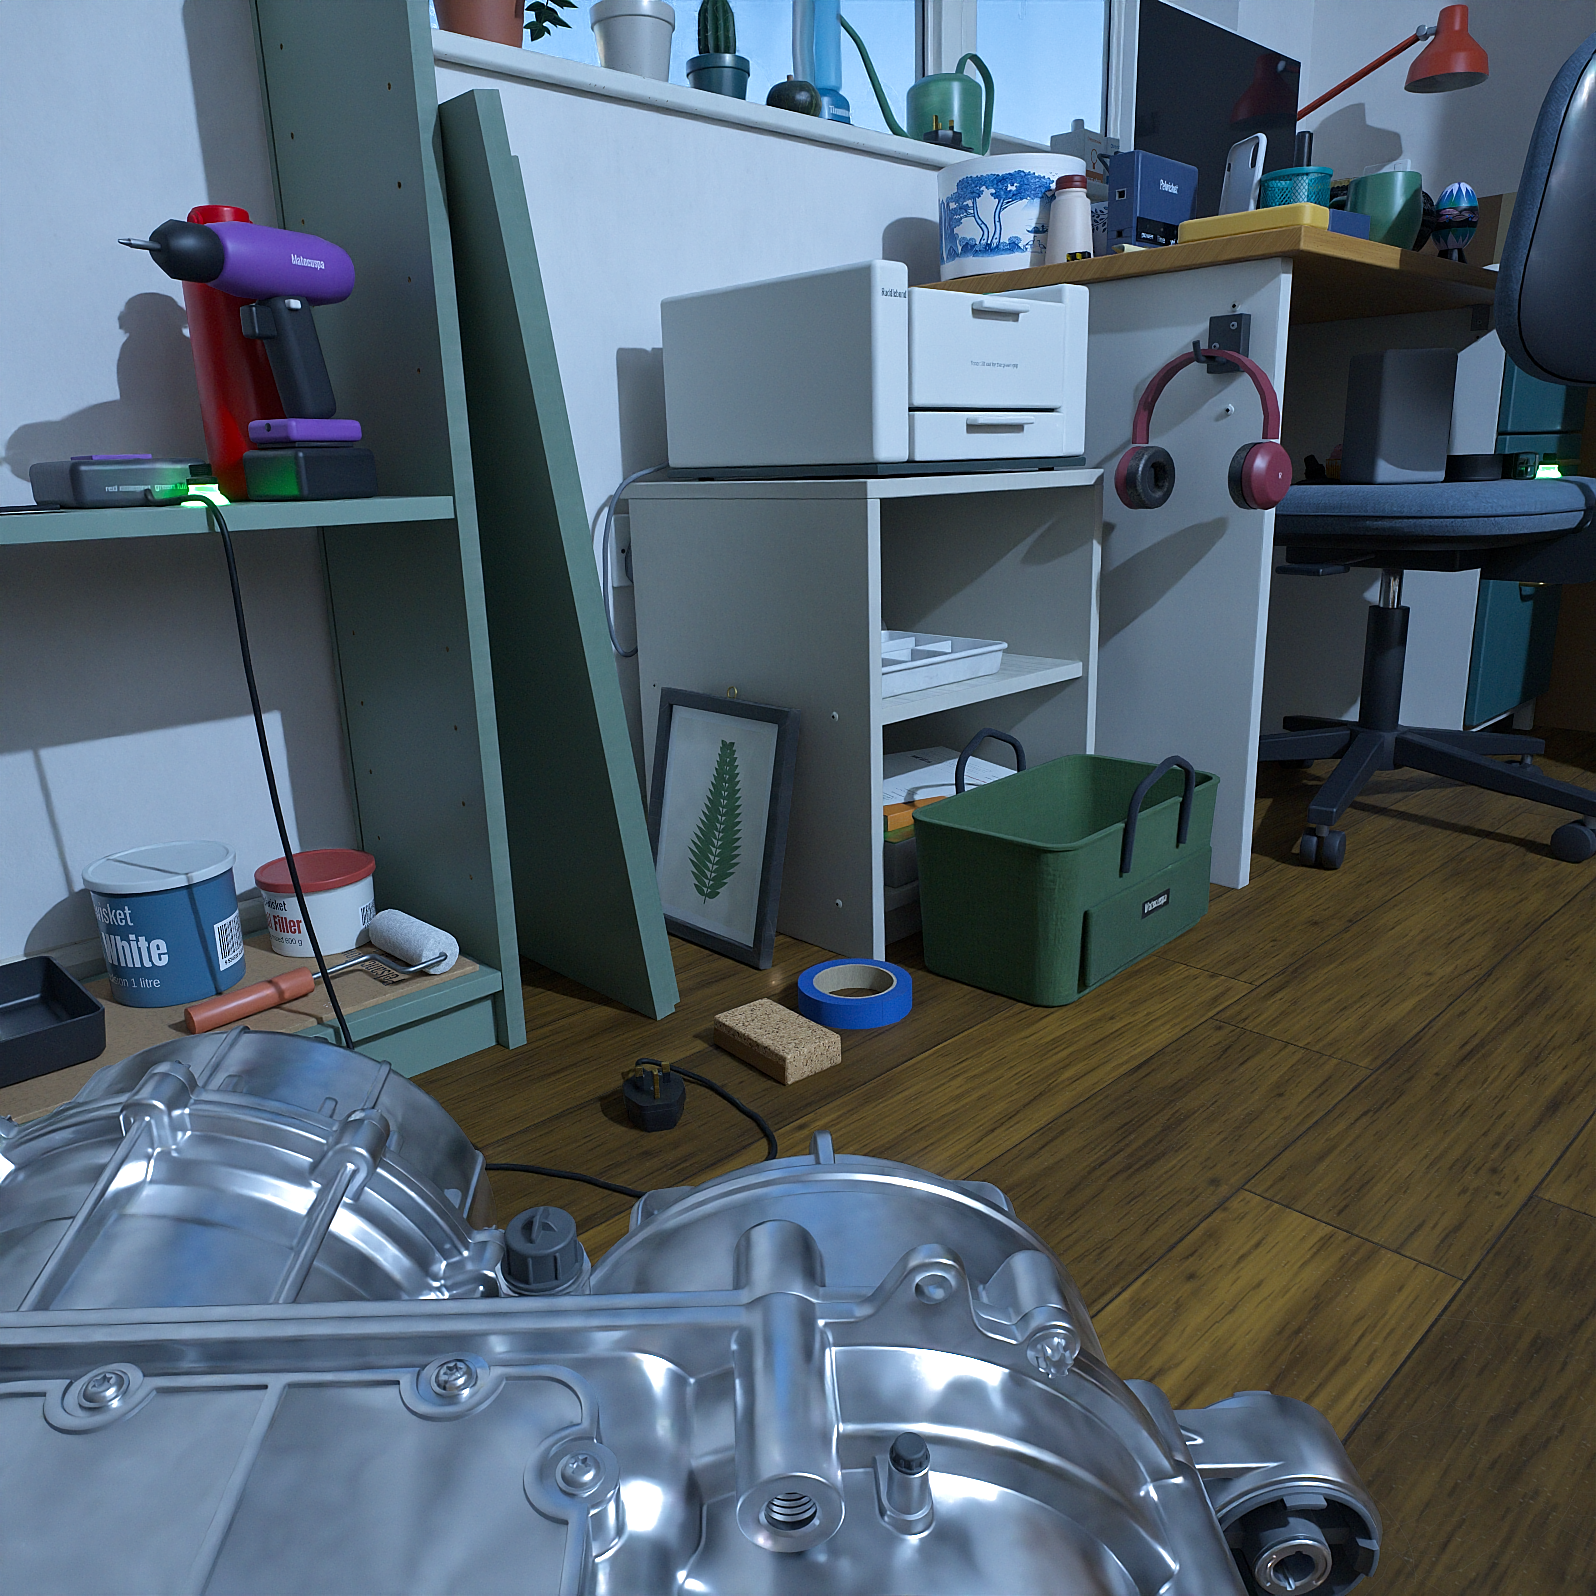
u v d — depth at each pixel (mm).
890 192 1705
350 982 1089
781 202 1575
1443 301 1780
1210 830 1354
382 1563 306
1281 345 1336
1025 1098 1024
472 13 1270
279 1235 466
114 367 1086
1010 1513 365
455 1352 368
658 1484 348
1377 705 1715
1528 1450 652
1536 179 1283
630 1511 341
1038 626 1531
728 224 1523
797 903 1367
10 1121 510
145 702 1149
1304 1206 867
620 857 1132
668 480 1525
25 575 1065
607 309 1423
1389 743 1712
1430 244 2346
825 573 1233
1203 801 1322
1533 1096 1003
